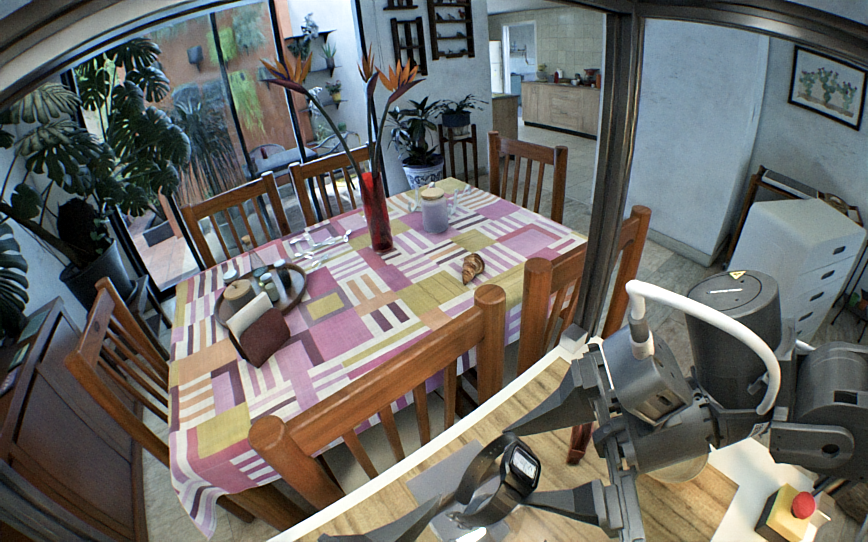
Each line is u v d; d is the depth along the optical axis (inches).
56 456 26.83
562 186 56.56
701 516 13.50
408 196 67.08
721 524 12.78
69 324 44.63
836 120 50.47
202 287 47.26
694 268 88.88
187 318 41.04
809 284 41.73
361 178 43.98
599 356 10.70
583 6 11.70
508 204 59.73
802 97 57.15
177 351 35.41
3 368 25.79
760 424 6.13
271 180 58.67
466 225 54.74
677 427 7.01
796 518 9.82
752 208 47.59
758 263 47.88
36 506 5.05
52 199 59.92
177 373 32.42
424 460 18.99
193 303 43.90
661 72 76.10
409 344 34.28
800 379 5.79
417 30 109.31
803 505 9.60
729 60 58.84
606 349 6.84
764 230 45.53
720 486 14.51
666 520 13.93
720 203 78.33
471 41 121.26
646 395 5.62
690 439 6.81
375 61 107.54
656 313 76.02
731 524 12.56
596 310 23.44
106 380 52.15
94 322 26.95
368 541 6.20
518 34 313.09
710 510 13.59
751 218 48.13
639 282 4.98
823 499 10.15
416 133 114.98
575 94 202.88
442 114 126.81
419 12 106.47
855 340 54.43
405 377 20.99
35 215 35.50
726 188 75.12
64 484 25.57
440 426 38.00
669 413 6.07
